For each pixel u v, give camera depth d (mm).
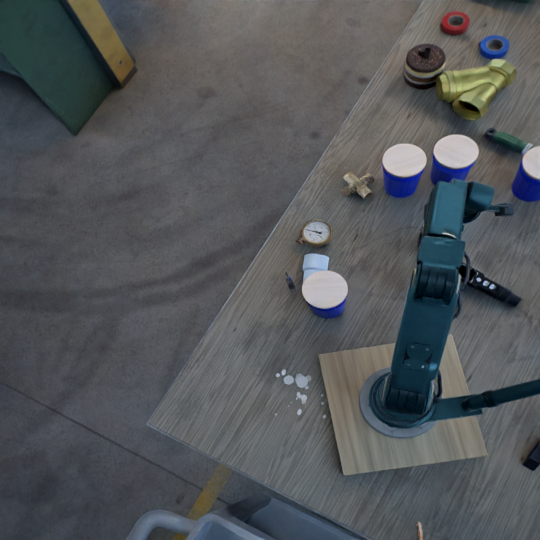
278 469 1187
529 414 1159
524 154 1327
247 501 1466
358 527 1133
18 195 2439
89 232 2337
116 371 2131
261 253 1348
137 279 2241
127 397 2094
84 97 2428
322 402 1219
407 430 1119
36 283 2292
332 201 1368
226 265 2212
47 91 2237
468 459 1147
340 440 1172
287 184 2291
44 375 2162
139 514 1956
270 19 2570
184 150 2405
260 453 1202
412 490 1142
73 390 2129
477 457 1146
